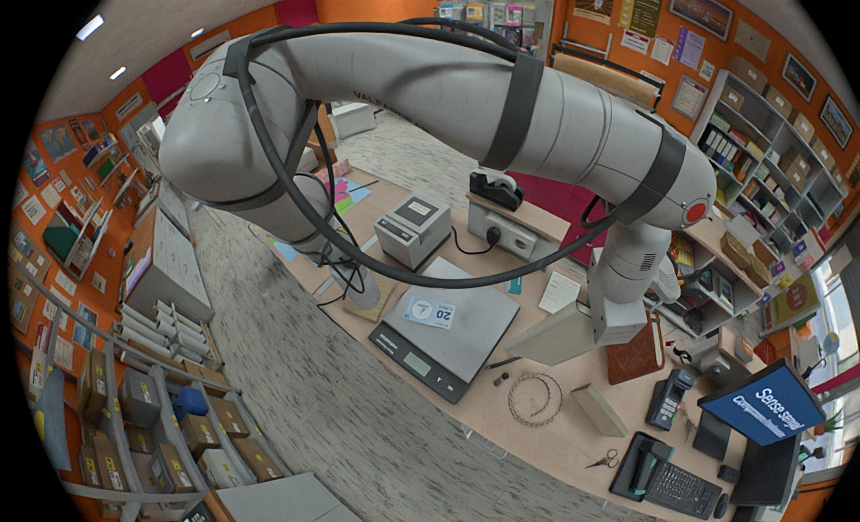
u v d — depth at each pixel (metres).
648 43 1.284
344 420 1.331
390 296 0.760
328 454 1.195
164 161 0.060
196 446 0.613
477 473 1.157
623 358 0.539
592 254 0.330
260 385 1.410
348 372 1.511
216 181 0.086
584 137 0.102
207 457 0.621
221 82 0.065
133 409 0.372
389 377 1.500
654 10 0.927
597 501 0.952
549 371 0.621
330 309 0.737
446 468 1.180
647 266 0.194
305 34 0.064
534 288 0.765
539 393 0.589
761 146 0.924
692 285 0.233
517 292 0.757
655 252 0.178
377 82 0.106
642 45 1.349
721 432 0.393
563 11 1.518
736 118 1.069
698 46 0.888
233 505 0.402
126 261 1.011
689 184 0.101
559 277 0.773
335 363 1.542
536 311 0.722
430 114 0.111
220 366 1.451
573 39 1.796
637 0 0.956
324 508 0.810
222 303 1.785
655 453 0.394
